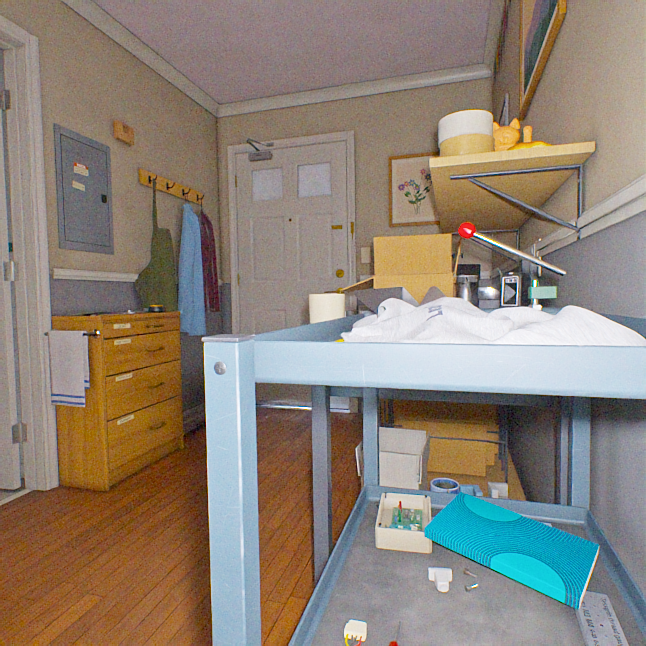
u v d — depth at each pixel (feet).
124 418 7.064
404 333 1.708
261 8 7.719
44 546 5.251
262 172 11.539
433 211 10.270
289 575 4.620
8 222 7.147
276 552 5.042
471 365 0.925
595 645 1.543
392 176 10.496
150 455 7.818
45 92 6.814
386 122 10.497
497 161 2.840
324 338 1.883
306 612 1.656
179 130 10.146
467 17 8.064
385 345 0.974
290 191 11.279
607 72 2.491
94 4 7.501
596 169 2.686
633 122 2.133
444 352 0.939
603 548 2.151
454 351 0.933
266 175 11.511
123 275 8.348
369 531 2.389
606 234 2.509
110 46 8.108
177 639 3.775
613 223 2.336
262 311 11.700
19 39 6.374
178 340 8.456
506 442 5.232
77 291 7.384
